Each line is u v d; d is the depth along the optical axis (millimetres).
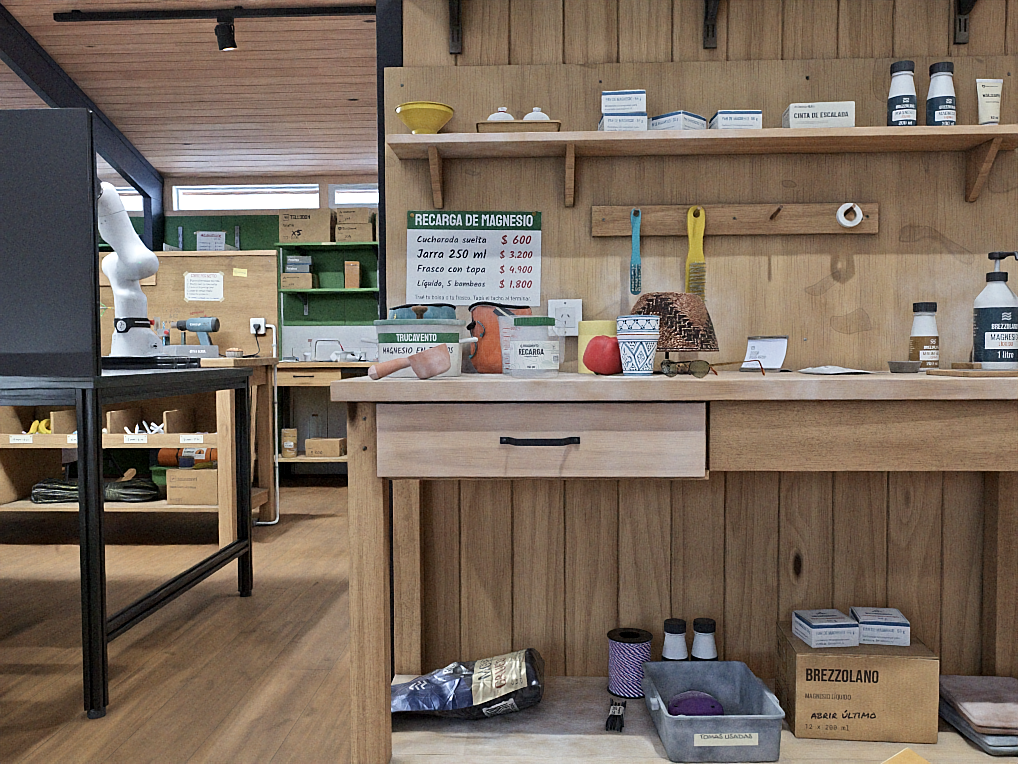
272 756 1994
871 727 1575
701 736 1491
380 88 1947
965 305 1900
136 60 4929
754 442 1438
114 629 2294
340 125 5617
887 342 1910
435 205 1923
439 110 1808
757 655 1964
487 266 1937
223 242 6350
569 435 1429
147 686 2416
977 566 1935
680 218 1900
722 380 1397
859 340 1912
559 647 1982
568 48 1926
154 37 4719
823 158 1899
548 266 1934
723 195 1912
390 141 1788
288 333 6370
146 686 2416
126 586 3454
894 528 1939
